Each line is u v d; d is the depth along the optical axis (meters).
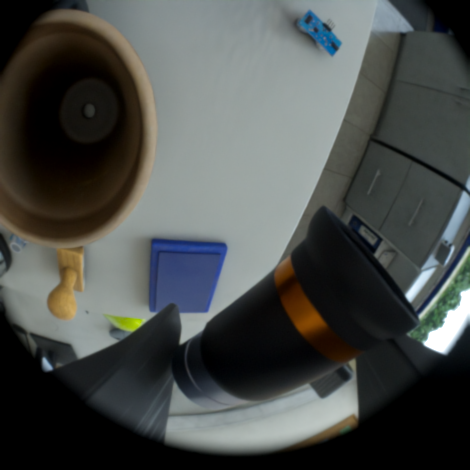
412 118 1.090
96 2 0.113
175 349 0.068
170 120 0.179
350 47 0.191
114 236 0.207
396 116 1.206
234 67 0.175
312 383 0.934
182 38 0.152
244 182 0.224
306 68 0.191
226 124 0.195
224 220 0.236
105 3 0.117
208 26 0.153
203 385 0.050
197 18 0.147
